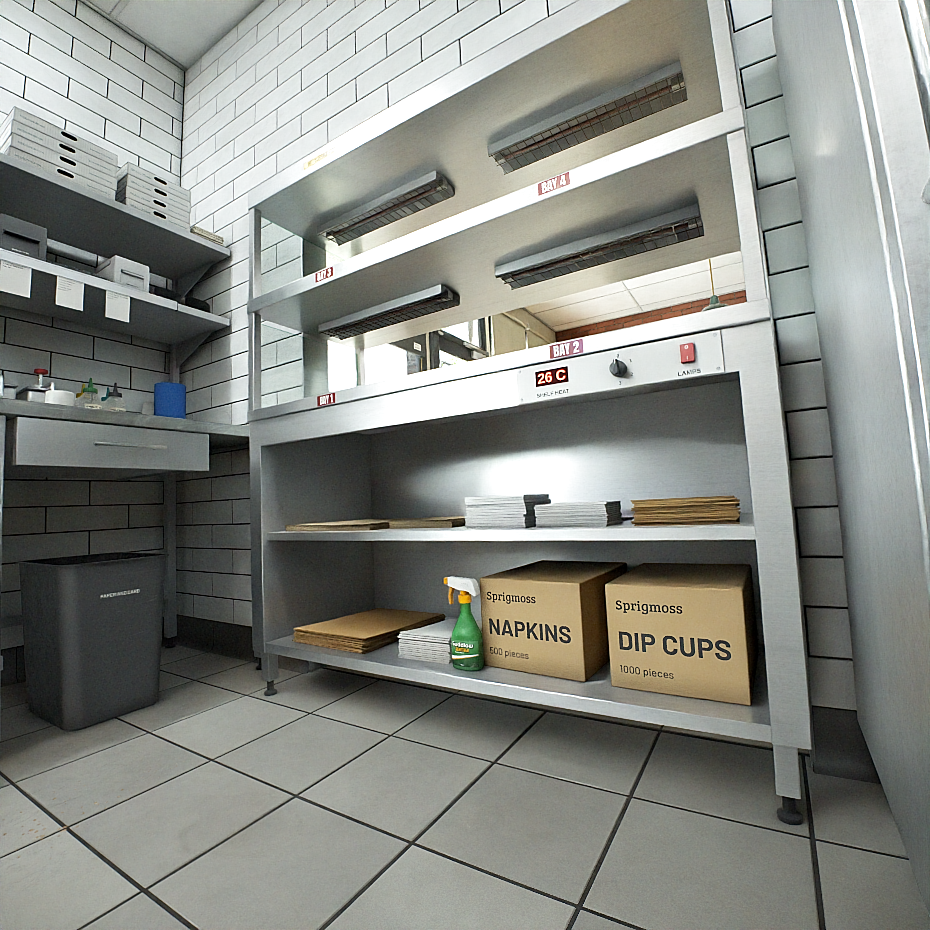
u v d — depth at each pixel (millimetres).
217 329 2154
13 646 1737
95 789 1023
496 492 1719
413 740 1213
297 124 1972
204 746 1214
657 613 1014
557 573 1263
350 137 1440
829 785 917
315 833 868
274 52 2090
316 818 913
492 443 1737
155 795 999
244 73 2202
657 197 1106
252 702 1494
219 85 2311
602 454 1531
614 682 1053
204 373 2220
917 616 472
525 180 1616
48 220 1792
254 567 1581
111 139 2170
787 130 1067
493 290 1573
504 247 1305
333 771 1082
